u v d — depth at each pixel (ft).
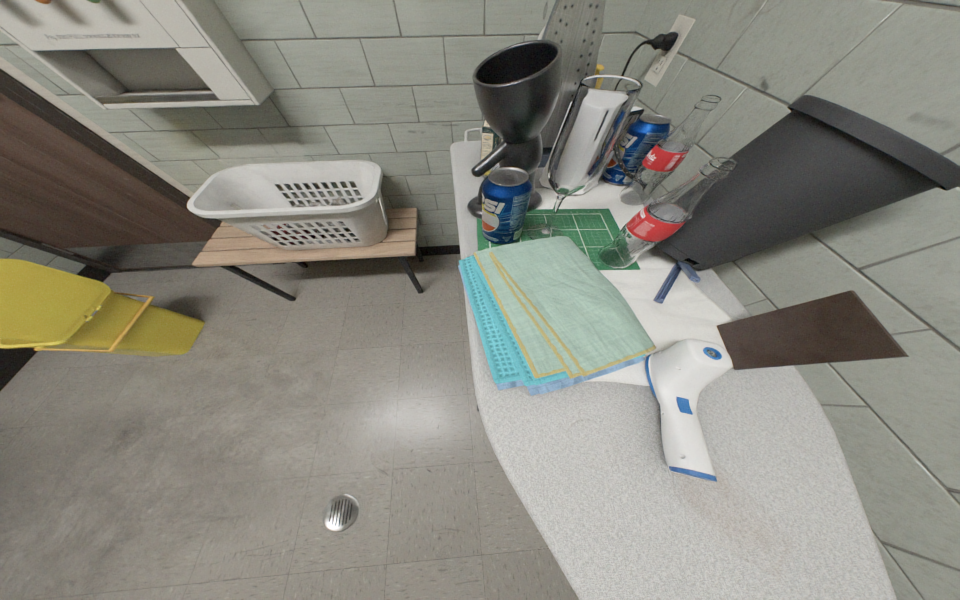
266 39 1.875
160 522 2.684
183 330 3.738
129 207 3.301
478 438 3.125
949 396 0.821
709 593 0.596
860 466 1.031
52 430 3.188
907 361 0.893
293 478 2.899
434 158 2.911
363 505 2.760
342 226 2.634
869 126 0.596
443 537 2.611
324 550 2.559
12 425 3.222
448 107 2.404
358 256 3.047
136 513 2.727
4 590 2.408
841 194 0.700
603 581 0.607
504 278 1.020
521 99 0.806
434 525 2.665
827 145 0.663
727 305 1.058
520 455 0.755
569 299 0.957
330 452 3.044
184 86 2.094
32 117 2.258
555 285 0.997
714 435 0.783
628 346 0.844
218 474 2.922
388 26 1.852
